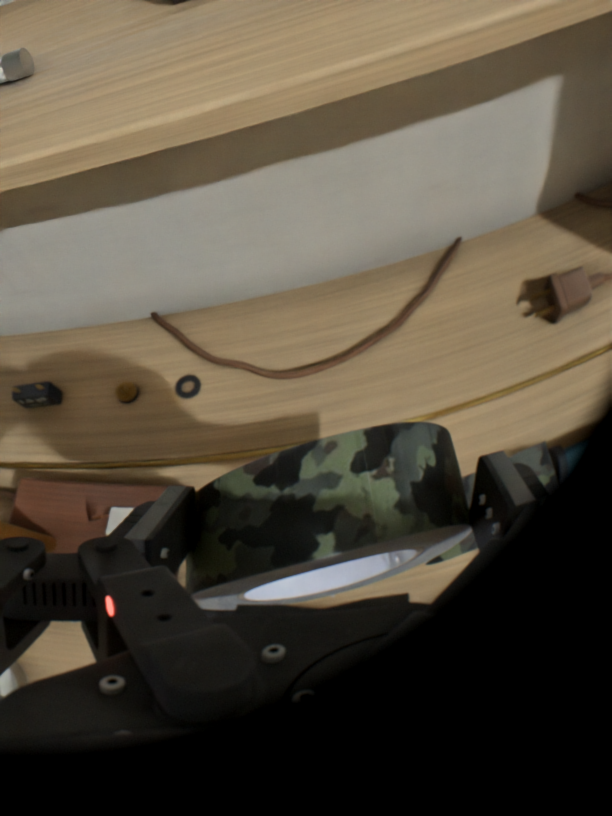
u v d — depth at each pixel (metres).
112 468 0.343
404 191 0.296
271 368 0.341
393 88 0.251
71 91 0.180
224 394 0.345
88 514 0.303
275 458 0.113
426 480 0.090
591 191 0.264
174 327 0.400
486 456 0.088
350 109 0.264
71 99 0.177
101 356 0.419
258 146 0.292
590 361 0.195
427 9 0.124
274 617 0.059
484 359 0.252
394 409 0.269
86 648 0.239
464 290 0.293
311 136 0.281
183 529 0.118
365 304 0.334
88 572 0.086
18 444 0.391
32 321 0.455
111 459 0.348
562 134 0.241
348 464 0.100
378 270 0.346
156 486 0.299
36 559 0.094
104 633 0.071
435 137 0.265
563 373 0.205
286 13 0.154
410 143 0.271
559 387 0.201
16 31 0.231
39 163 0.168
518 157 0.261
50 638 0.254
